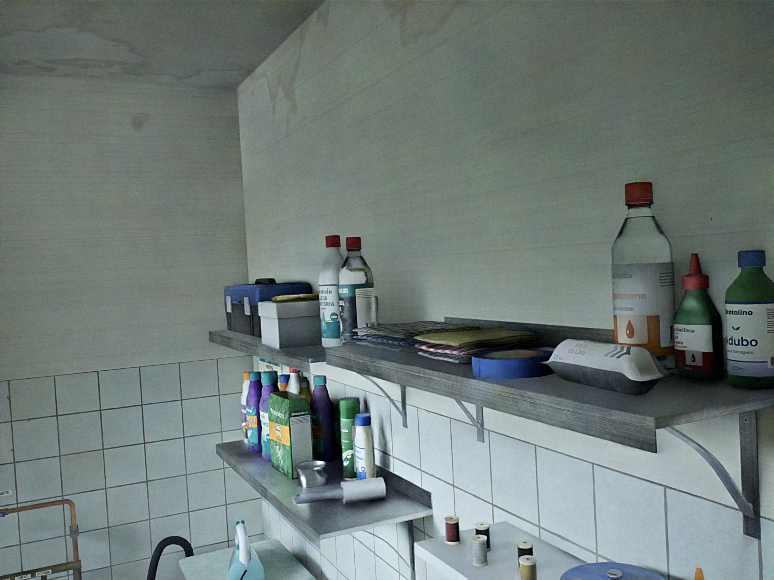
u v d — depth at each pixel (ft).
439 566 4.080
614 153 3.575
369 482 5.745
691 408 2.324
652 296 2.997
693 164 3.155
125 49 7.908
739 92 2.930
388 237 5.905
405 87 5.481
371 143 6.083
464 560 4.042
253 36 7.707
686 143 3.181
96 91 9.008
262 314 6.139
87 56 8.080
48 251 8.780
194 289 9.544
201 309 9.585
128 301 9.184
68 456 8.887
